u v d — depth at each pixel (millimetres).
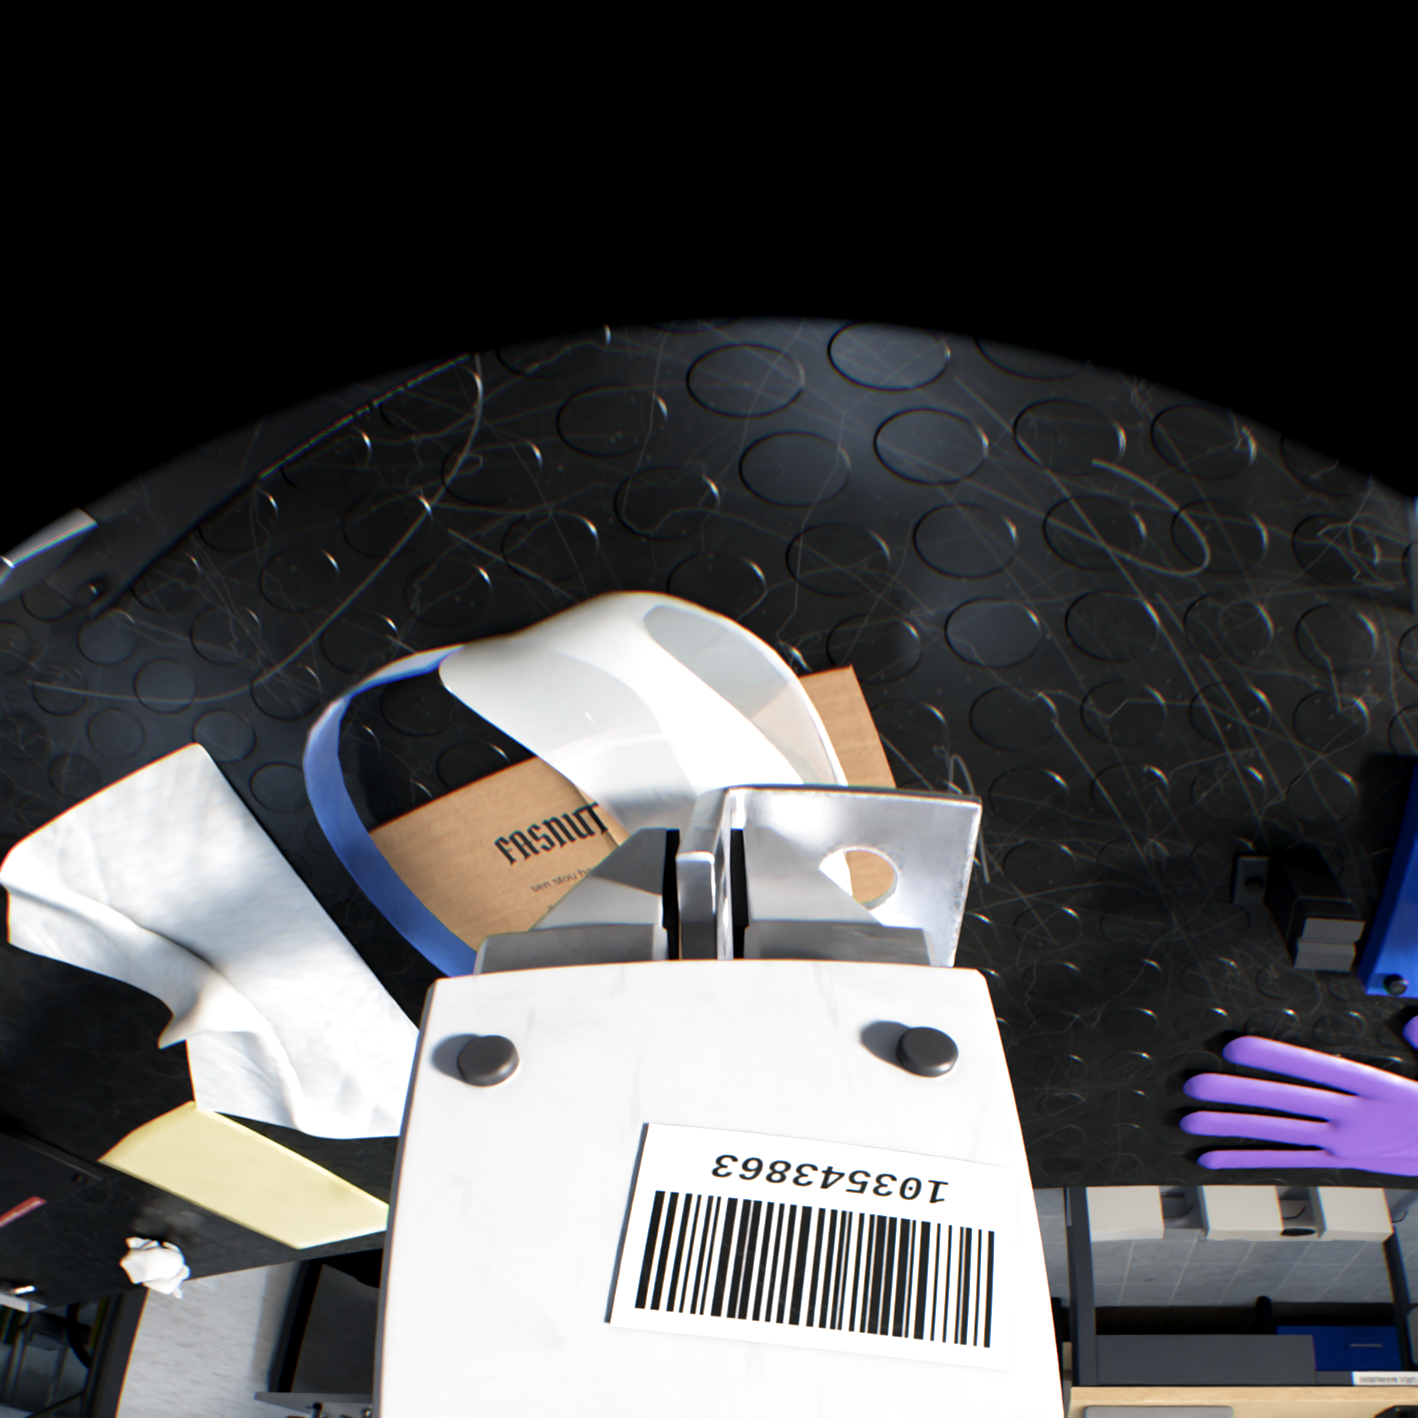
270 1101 370
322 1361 2668
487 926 244
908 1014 72
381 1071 346
